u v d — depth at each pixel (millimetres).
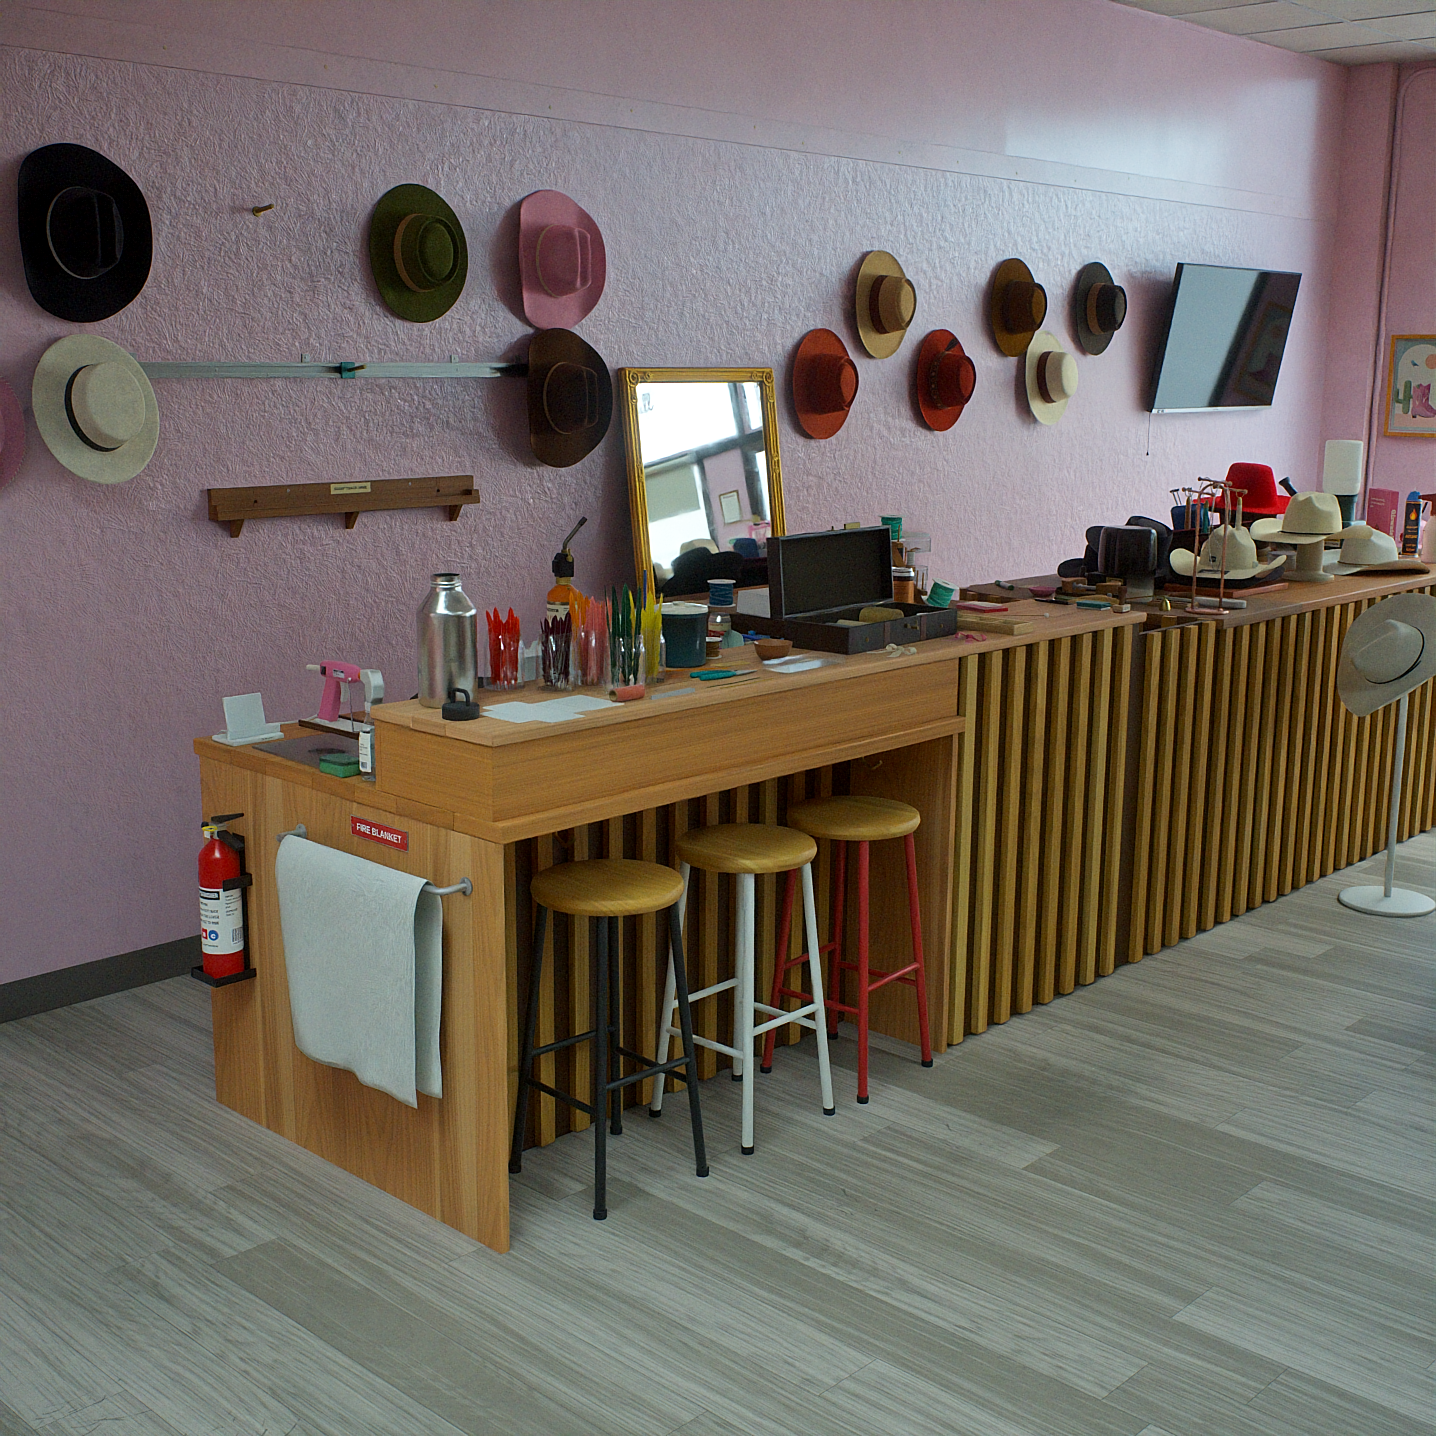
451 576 3289
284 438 4736
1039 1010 4542
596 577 5628
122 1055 4199
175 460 4516
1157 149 7652
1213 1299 3152
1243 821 5255
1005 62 6782
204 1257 3267
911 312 6393
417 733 3246
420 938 3274
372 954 3285
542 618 5488
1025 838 4416
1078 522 7622
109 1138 3756
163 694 4585
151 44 4308
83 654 4411
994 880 4351
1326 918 5312
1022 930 4461
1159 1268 3258
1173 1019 4488
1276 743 5360
